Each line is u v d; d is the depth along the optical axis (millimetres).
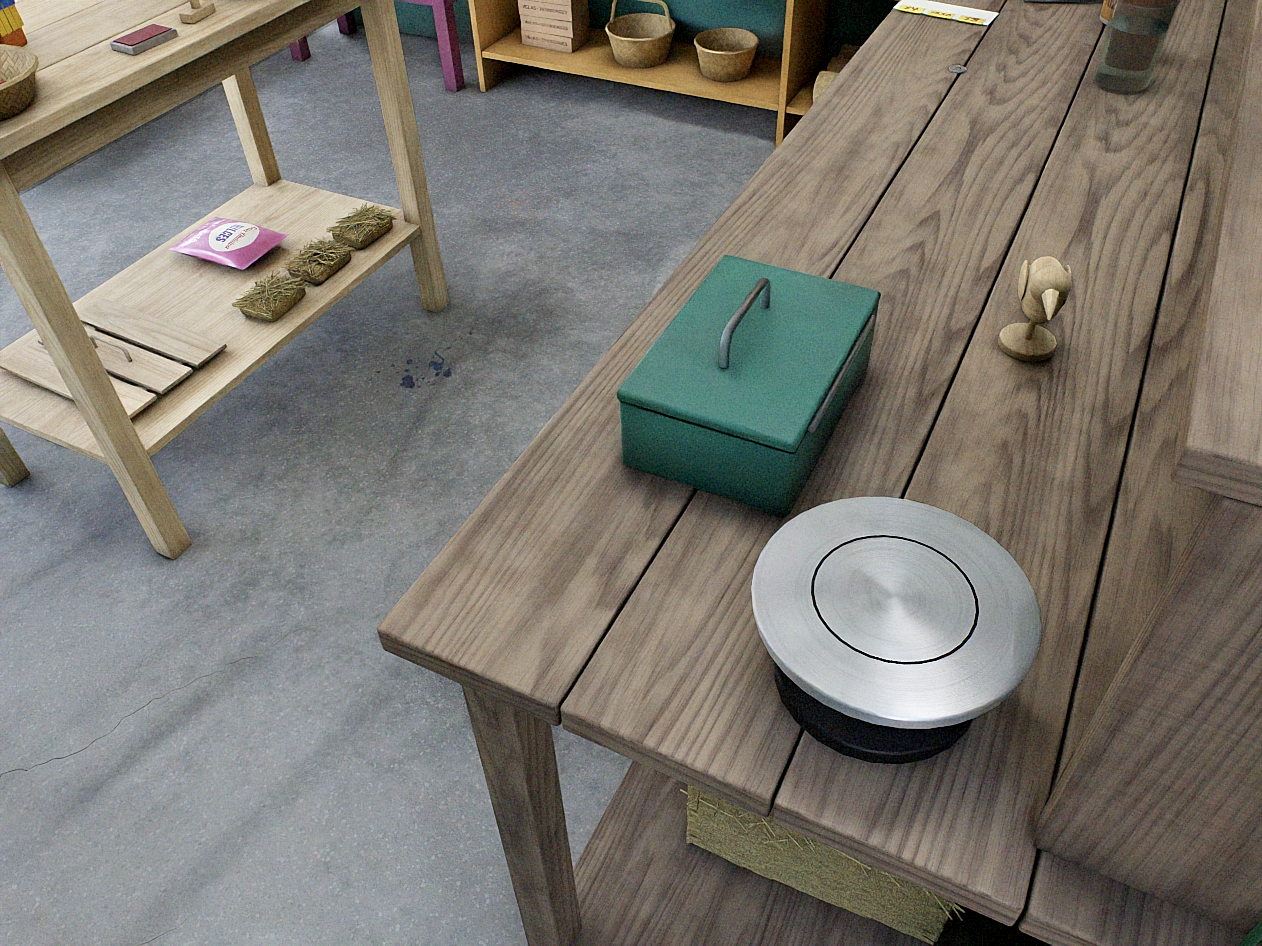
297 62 3723
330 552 1967
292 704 1719
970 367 928
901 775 636
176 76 1653
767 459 764
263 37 1791
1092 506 798
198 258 2257
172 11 1718
